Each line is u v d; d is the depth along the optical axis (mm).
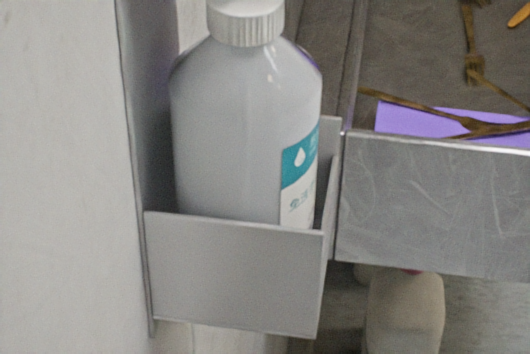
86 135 360
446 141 928
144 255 472
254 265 465
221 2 412
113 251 419
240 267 468
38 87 303
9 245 293
